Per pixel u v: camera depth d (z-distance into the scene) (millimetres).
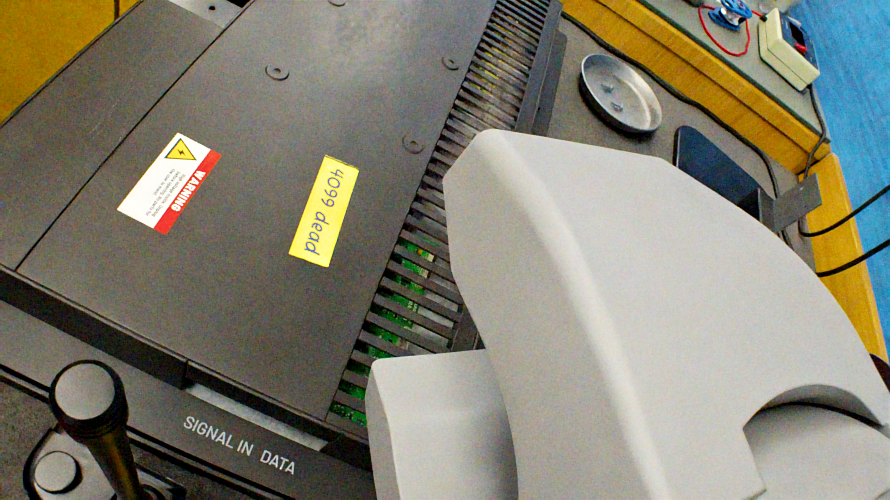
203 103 327
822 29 926
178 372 269
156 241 276
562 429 80
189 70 334
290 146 340
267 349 277
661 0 721
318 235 320
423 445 136
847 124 780
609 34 741
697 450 71
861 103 769
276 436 301
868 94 762
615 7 705
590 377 76
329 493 299
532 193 96
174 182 296
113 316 250
